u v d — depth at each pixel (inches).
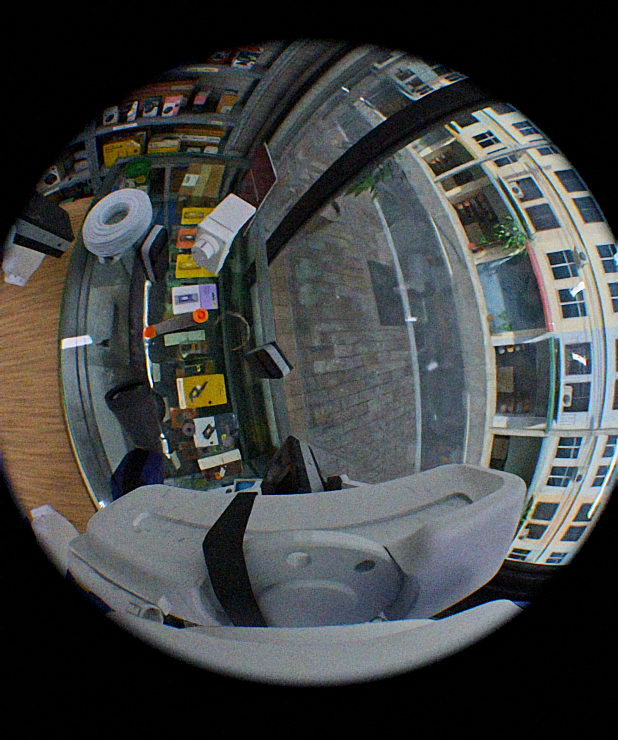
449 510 2.19
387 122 8.90
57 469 6.75
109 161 12.79
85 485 8.77
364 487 3.76
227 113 17.50
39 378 6.91
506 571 4.48
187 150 24.97
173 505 2.68
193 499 3.11
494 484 2.01
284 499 3.47
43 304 6.98
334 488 4.97
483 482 2.31
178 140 19.45
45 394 7.33
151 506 2.40
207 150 27.80
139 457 8.94
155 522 2.04
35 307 6.20
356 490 3.64
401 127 8.27
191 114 13.49
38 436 5.88
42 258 5.62
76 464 8.62
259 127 29.54
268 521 2.62
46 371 7.60
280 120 25.02
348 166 14.82
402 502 2.79
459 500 2.36
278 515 2.83
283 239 28.67
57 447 7.43
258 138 32.15
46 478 5.25
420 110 5.74
